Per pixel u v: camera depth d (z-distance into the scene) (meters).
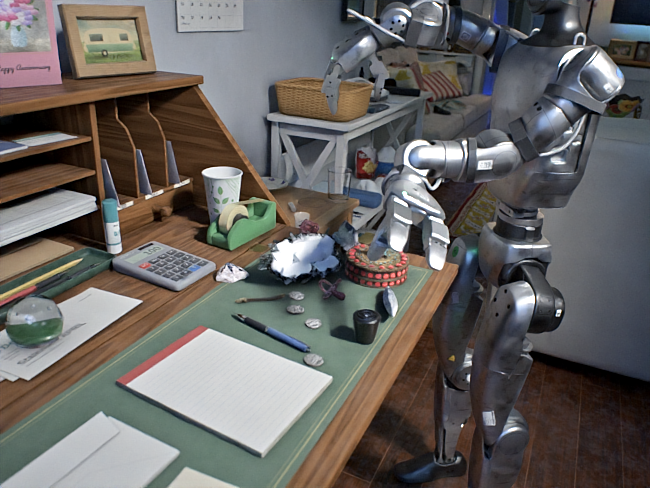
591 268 1.727
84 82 0.957
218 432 0.568
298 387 0.641
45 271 0.872
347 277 0.923
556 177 0.944
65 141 0.883
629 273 1.681
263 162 1.917
